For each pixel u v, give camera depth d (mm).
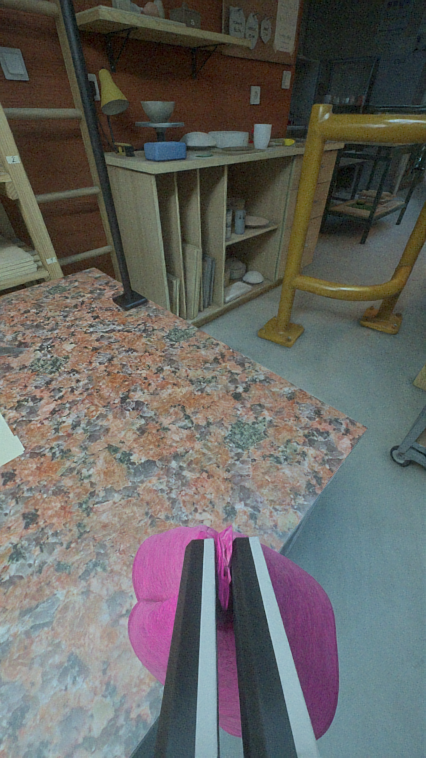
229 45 1367
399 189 5111
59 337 590
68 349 561
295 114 4804
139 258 1508
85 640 256
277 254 2037
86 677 239
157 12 1115
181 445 404
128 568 296
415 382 1493
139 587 177
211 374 512
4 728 219
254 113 1866
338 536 972
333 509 1037
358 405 1403
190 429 424
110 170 1324
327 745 653
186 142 1429
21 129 1143
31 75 1092
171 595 136
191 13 1214
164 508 340
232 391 481
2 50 1009
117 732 218
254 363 535
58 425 427
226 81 1634
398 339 1809
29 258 966
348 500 1062
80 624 263
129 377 504
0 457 387
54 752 211
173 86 1454
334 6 4282
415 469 1155
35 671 241
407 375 1565
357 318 1987
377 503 1054
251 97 1784
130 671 242
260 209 1957
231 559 81
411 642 780
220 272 1732
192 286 1630
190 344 576
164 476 370
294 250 1463
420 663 751
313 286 1513
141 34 1179
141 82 1350
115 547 310
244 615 62
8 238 1241
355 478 1125
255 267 2222
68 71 1098
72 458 387
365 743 656
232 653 107
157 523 328
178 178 1427
